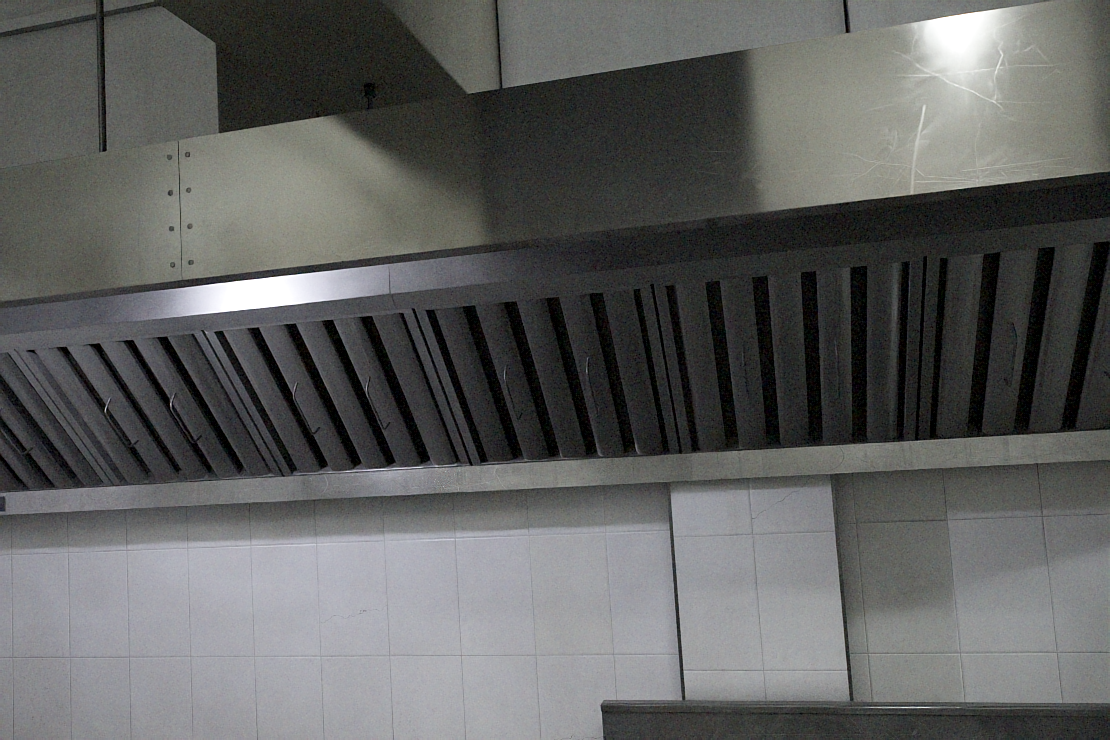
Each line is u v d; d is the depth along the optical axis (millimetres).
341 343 2006
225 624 2493
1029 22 958
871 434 1922
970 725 1854
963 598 2050
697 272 1716
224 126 2036
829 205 1001
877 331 1751
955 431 1883
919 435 1901
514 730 2279
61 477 2388
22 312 2061
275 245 1157
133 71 2076
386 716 2363
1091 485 2003
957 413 1852
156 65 2062
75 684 2596
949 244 1609
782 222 1665
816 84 1007
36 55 2146
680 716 1994
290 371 2028
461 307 1858
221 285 1941
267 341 1983
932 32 981
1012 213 1572
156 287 1226
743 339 1805
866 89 994
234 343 1998
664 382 1902
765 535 2019
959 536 2061
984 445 1873
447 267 1818
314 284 1888
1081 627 1990
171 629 2533
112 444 2273
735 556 2032
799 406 1897
